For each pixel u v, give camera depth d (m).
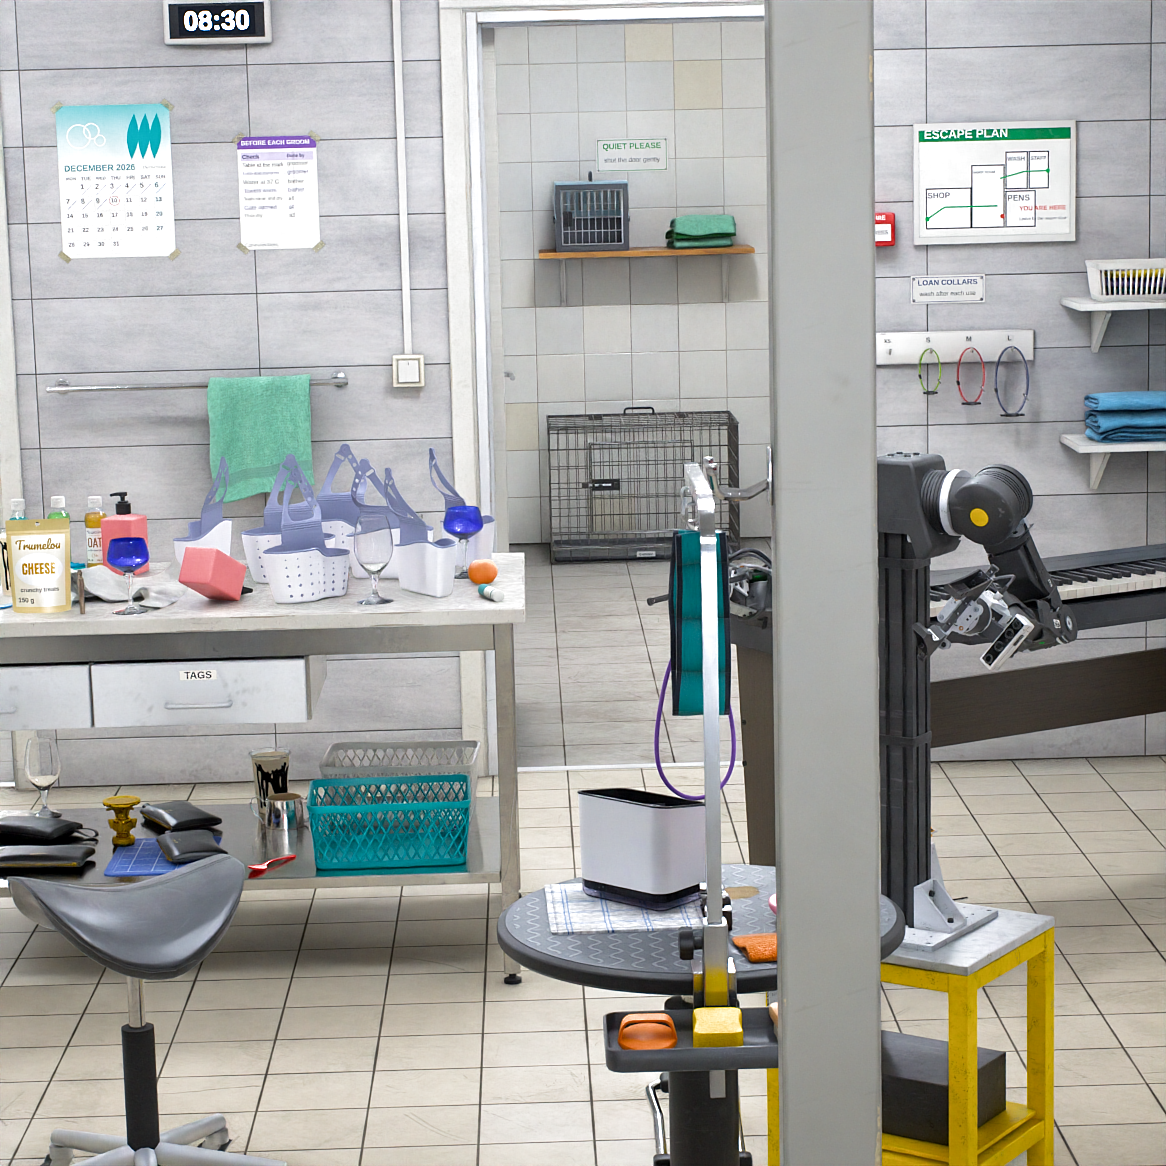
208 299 7.579
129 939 4.460
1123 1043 5.453
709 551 3.736
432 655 7.752
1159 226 7.609
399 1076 5.365
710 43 11.730
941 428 7.684
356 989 5.911
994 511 4.343
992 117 7.551
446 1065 5.421
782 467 2.468
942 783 7.592
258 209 7.542
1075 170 7.579
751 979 3.878
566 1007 5.757
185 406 7.624
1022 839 6.991
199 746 7.778
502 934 4.106
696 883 4.196
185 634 5.788
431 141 7.525
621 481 11.932
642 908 4.189
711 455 11.923
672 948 4.000
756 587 4.554
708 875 3.807
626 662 9.384
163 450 7.642
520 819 7.313
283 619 5.751
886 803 4.550
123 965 4.429
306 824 6.326
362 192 7.543
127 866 5.993
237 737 7.776
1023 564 4.380
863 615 2.491
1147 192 7.594
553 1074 5.355
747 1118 5.096
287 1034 5.629
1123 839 6.968
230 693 5.784
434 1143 5.009
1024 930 4.563
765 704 6.012
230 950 6.213
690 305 11.905
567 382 11.946
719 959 3.819
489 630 5.802
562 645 9.715
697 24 11.716
